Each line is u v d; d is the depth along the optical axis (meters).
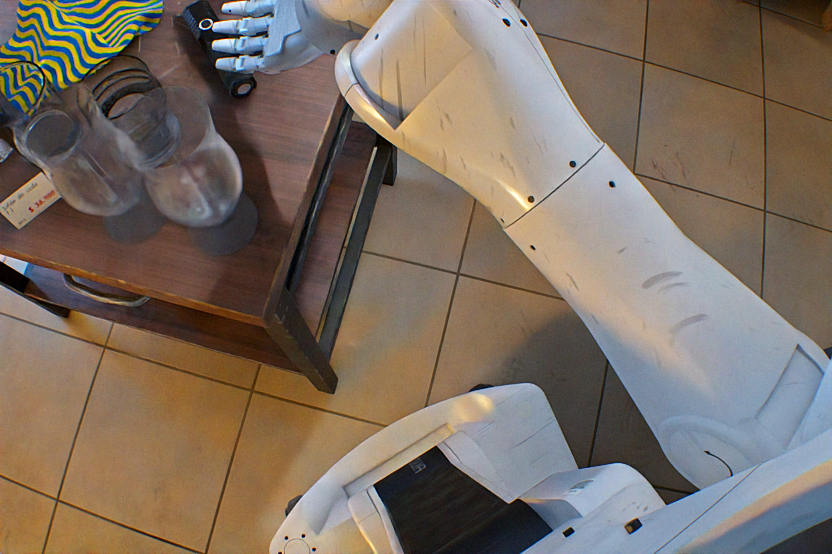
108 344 1.447
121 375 1.425
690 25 1.759
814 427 0.267
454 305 1.483
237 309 0.566
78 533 1.309
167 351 1.444
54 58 0.636
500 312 1.479
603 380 1.432
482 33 0.303
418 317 1.474
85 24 0.660
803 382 0.322
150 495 1.341
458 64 0.313
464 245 1.530
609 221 0.321
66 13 0.671
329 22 0.398
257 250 0.583
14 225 0.591
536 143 0.322
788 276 1.512
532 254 0.353
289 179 0.605
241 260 0.580
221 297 0.569
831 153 1.631
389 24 0.332
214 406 1.406
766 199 1.580
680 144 1.625
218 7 0.674
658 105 1.663
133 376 1.424
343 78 0.351
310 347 0.988
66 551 1.294
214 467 1.364
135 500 1.337
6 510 1.317
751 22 1.774
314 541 0.968
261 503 1.342
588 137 0.331
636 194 0.329
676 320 0.319
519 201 0.336
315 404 1.411
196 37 0.631
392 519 0.704
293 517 0.982
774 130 1.649
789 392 0.318
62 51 0.639
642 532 0.178
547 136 0.321
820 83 1.709
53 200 0.595
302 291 1.261
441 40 0.317
